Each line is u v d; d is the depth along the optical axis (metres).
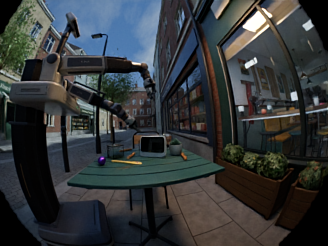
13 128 0.246
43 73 0.302
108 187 0.274
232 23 1.106
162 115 8.708
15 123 0.257
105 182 0.294
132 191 1.219
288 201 0.257
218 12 1.262
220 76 1.652
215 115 1.879
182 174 0.357
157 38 9.849
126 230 0.573
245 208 0.629
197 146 2.597
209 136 2.017
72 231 0.275
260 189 0.566
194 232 0.534
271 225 0.269
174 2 3.557
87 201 0.619
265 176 0.621
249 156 0.833
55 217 0.299
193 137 2.794
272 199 0.409
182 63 3.307
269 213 0.370
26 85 0.230
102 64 0.529
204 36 1.943
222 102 1.660
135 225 0.604
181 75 3.731
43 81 0.281
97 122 3.274
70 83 0.644
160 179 0.330
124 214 0.776
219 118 1.759
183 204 0.929
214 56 1.737
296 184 0.266
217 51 1.624
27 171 0.259
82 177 0.301
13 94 0.188
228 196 0.904
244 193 0.730
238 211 0.629
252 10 0.709
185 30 2.800
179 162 0.489
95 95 0.657
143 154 0.623
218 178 1.205
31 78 0.342
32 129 0.344
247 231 0.362
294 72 0.486
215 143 1.754
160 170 0.408
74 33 0.595
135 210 0.852
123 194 1.133
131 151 0.755
